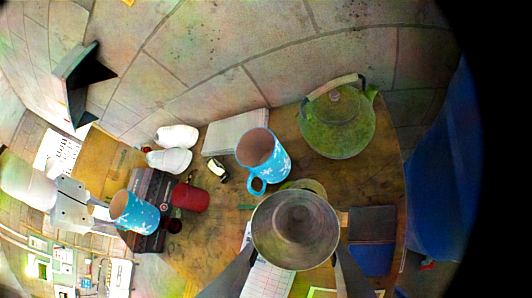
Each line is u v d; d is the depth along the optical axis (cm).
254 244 9.0
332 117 22.1
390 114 30.2
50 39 22.8
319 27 20.3
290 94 40.7
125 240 47.7
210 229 42.7
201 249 41.2
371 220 18.8
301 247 8.6
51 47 26.5
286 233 10.0
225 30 27.2
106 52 34.5
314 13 18.0
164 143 74.7
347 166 26.6
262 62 33.3
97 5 18.4
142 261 189.6
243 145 35.4
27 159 98.3
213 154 55.0
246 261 8.0
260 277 27.3
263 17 22.4
